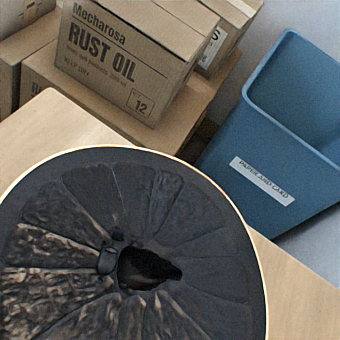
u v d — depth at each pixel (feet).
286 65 3.571
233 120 2.708
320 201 2.791
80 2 2.155
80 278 0.395
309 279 0.727
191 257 0.459
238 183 3.109
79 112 0.727
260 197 3.088
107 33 2.229
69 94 2.529
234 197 3.252
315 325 0.676
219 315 0.433
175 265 0.445
